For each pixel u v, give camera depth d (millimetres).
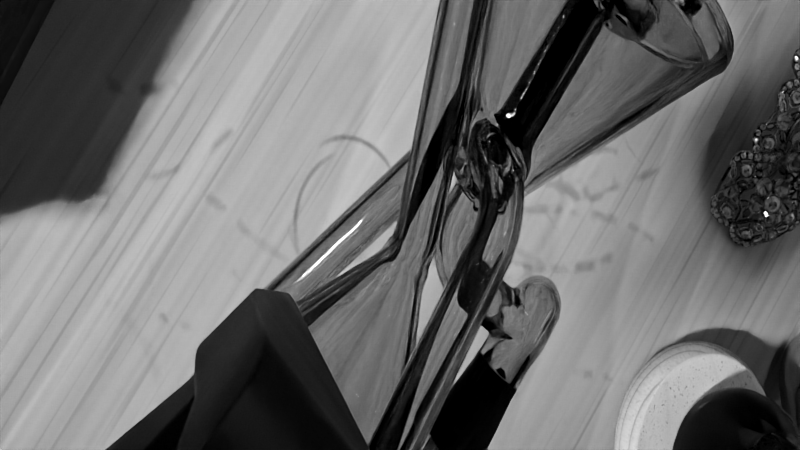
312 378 76
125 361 332
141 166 331
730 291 399
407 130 357
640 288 387
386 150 355
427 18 358
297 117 346
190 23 334
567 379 379
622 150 383
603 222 381
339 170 351
